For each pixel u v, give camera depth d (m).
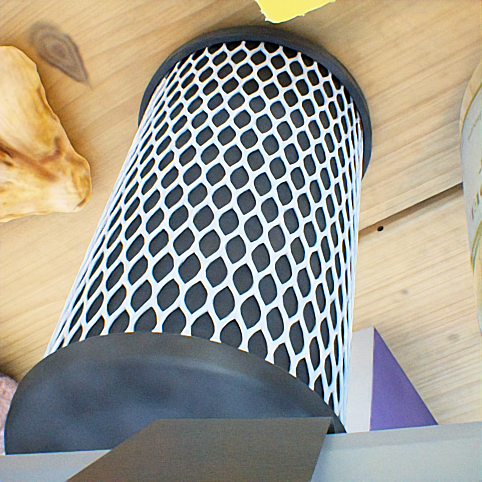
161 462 0.055
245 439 0.062
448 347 0.302
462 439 0.063
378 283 0.289
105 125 0.265
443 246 0.277
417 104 0.248
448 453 0.061
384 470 0.060
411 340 0.302
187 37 0.245
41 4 0.244
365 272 0.287
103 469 0.053
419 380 0.313
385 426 0.278
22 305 0.315
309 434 0.063
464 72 0.241
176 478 0.051
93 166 0.275
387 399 0.287
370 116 0.252
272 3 0.193
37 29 0.249
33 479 0.061
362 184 0.267
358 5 0.233
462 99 0.246
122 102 0.260
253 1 0.236
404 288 0.289
